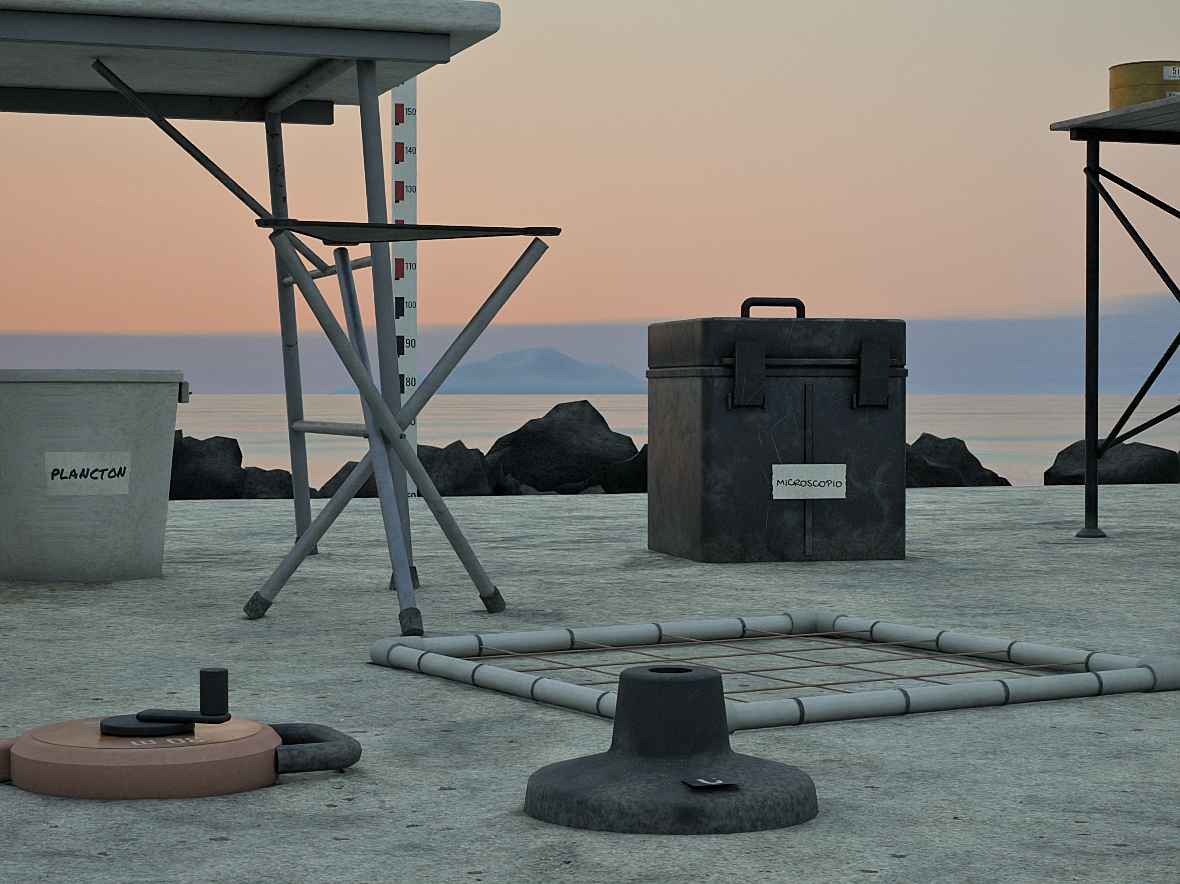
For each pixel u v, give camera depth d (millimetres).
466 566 2449
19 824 1266
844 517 3234
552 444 8287
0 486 2886
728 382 3187
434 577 2982
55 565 2865
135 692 1833
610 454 8222
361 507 4818
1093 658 1915
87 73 3095
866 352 3213
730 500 3191
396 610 2527
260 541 3708
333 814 1301
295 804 1332
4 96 3227
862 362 3213
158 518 2946
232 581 2917
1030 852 1194
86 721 1440
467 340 2361
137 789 1319
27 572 2876
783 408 3208
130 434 2882
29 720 1676
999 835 1240
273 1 2652
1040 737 1594
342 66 2855
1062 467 8223
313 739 1469
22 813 1291
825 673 1959
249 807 1318
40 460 2851
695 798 1227
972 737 1594
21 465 2860
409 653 1940
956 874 1139
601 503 4997
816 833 1232
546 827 1243
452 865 1161
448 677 1875
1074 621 2407
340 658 2069
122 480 2880
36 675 1943
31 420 2848
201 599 2662
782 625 2232
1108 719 1681
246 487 7233
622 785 1247
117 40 2621
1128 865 1161
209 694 1382
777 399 3205
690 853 1178
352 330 2447
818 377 3220
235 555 3387
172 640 2219
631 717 1282
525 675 1770
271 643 2193
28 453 2854
